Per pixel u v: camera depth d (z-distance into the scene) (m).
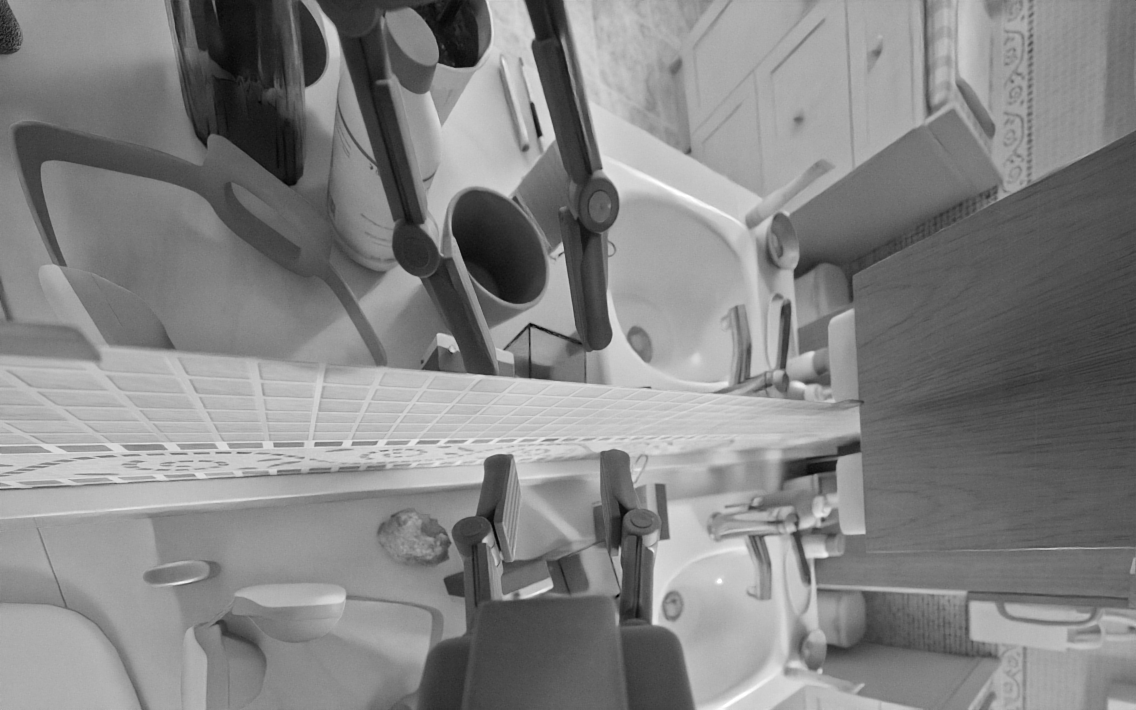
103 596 0.329
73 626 0.310
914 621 2.072
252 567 0.383
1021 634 1.694
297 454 0.283
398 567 0.457
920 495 0.361
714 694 0.782
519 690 0.081
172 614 0.353
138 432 0.198
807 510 0.723
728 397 0.310
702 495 0.755
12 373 0.131
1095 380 0.274
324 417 0.217
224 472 0.302
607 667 0.084
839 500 0.444
